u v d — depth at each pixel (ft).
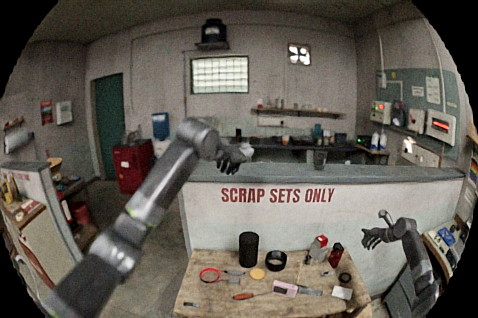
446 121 2.828
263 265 2.659
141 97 9.639
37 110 5.826
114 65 9.022
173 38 8.501
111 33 8.292
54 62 6.122
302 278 2.356
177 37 8.480
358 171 2.575
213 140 1.341
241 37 8.376
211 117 9.709
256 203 2.688
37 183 2.993
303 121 9.591
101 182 11.327
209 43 7.474
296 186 2.569
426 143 4.119
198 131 1.250
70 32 5.656
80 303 0.516
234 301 2.064
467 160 2.037
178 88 9.415
